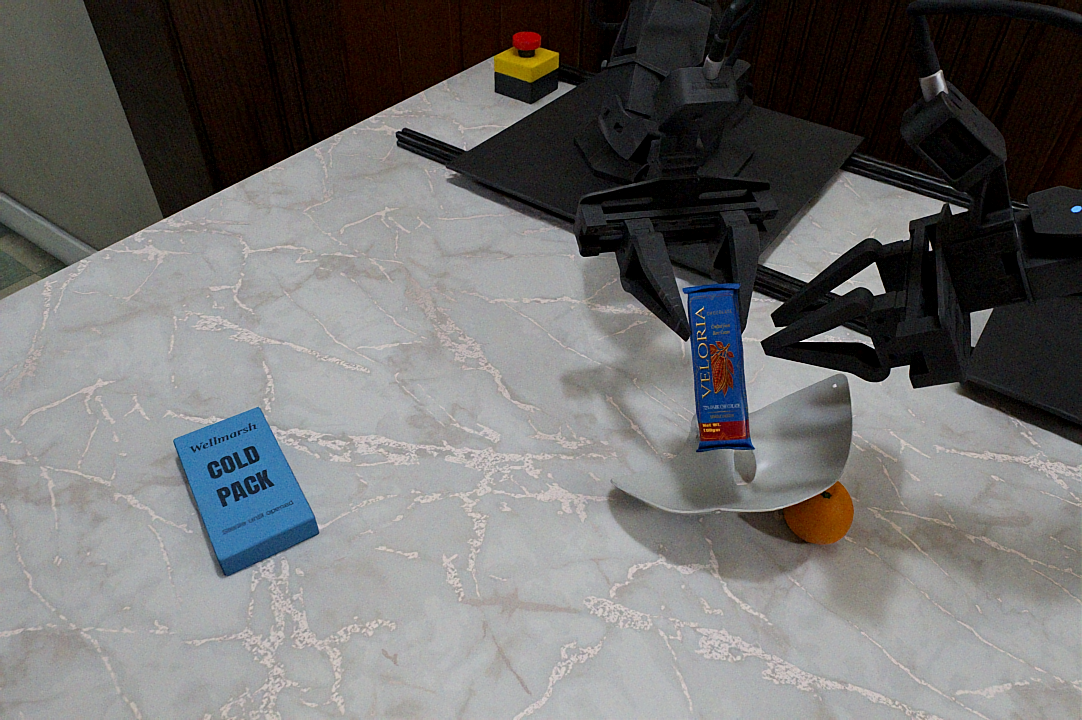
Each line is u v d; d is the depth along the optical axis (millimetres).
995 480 616
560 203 863
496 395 679
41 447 630
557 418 660
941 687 493
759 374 702
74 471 612
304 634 514
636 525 581
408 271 811
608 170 900
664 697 486
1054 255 405
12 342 723
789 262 830
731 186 578
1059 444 644
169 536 569
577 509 591
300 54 1232
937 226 442
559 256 834
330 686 489
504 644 511
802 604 534
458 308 767
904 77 1589
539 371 702
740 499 557
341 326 745
